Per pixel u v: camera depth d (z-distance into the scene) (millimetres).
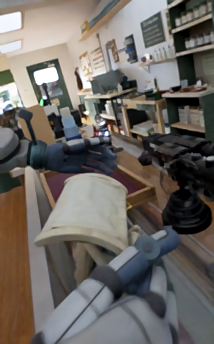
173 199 452
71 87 8805
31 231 605
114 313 117
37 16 4495
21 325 1441
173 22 2661
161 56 3313
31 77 8264
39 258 498
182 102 2995
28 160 489
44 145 495
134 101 3460
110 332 109
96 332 108
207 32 2290
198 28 2602
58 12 4624
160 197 2414
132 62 4369
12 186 3644
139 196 561
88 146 525
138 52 4065
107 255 384
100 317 116
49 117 1678
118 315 116
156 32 3355
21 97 8357
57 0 3464
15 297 1672
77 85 8323
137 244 155
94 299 122
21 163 489
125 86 4525
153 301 126
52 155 498
